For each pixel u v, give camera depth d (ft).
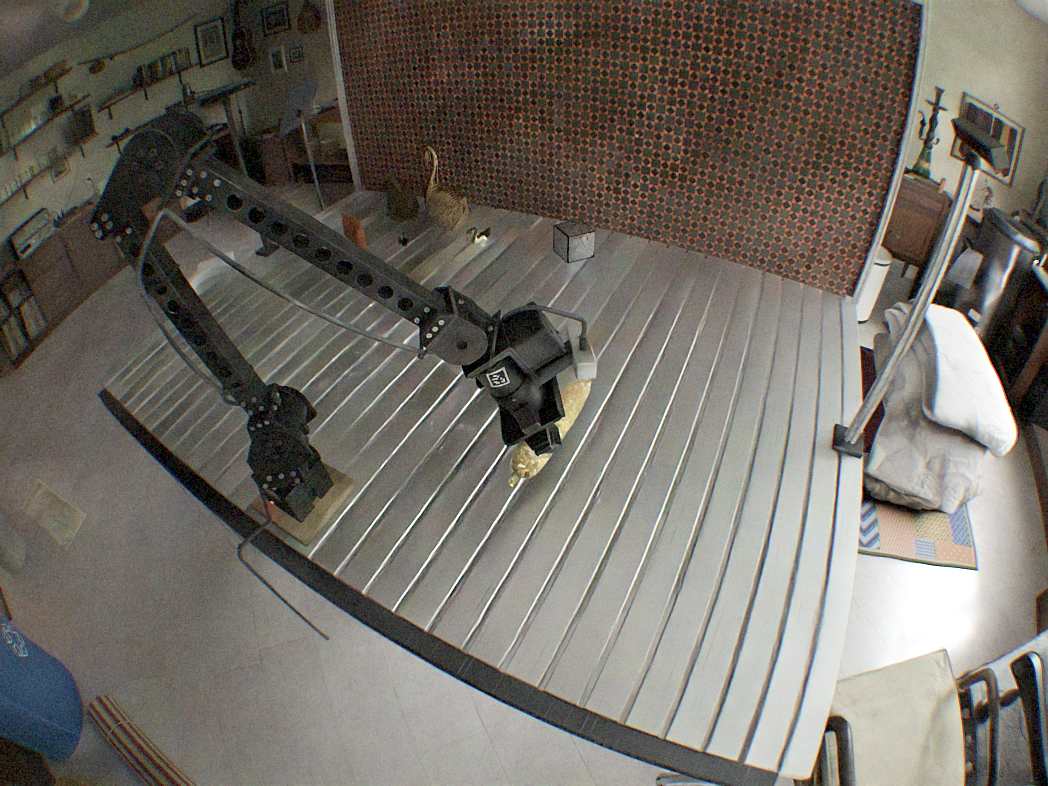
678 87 3.242
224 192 1.252
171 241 11.815
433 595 2.068
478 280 3.830
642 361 3.127
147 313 9.035
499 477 2.522
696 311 3.510
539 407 2.201
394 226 4.608
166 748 3.262
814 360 3.126
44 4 2.645
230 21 11.470
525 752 3.747
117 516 5.337
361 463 2.589
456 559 2.197
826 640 1.809
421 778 3.532
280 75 12.749
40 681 2.621
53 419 6.699
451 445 2.674
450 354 1.887
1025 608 3.849
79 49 6.600
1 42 2.483
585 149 3.971
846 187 3.106
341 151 13.644
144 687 3.721
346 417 2.829
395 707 4.025
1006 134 5.797
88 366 7.814
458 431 2.743
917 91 2.254
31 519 5.040
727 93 3.097
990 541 4.728
